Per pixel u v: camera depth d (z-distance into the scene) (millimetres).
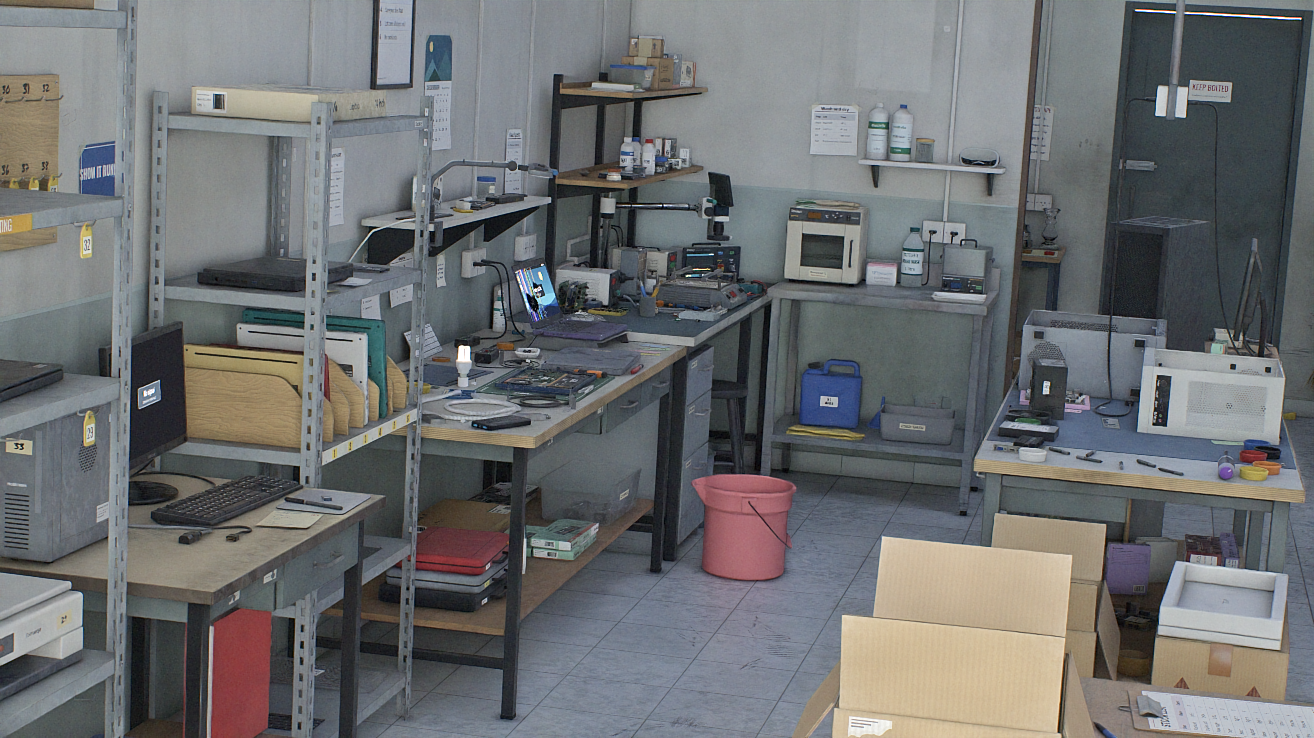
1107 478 5501
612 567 7463
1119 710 3657
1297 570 7988
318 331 4908
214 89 4944
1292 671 6671
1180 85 11423
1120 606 6666
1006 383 9023
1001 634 2840
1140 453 5757
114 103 4768
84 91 4633
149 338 4682
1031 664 2850
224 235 5388
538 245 8111
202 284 5032
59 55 4516
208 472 5420
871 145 8894
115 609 3995
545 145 8084
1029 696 2872
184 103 5105
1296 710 3701
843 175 9060
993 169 8751
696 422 7732
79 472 4191
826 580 7451
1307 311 11338
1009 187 8917
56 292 4592
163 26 4965
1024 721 2890
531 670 6239
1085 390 6639
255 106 4930
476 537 6159
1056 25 11419
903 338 9098
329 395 5134
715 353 9284
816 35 9005
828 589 7333
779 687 6211
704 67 9126
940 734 2919
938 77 8919
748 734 5783
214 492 4707
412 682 6066
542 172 6150
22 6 3569
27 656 3870
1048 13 11420
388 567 5512
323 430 5104
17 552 4104
